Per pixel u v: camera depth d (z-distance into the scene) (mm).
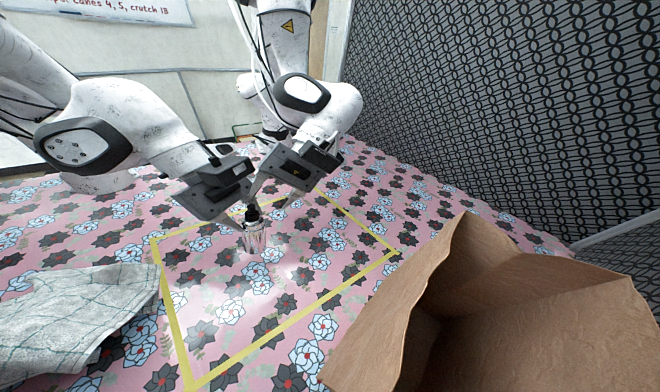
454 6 626
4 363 245
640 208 526
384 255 568
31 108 462
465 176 827
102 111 262
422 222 688
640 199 519
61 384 321
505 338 279
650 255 419
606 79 480
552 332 226
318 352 382
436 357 366
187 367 349
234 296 448
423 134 885
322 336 403
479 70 648
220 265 502
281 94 372
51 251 492
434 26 686
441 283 351
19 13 1312
